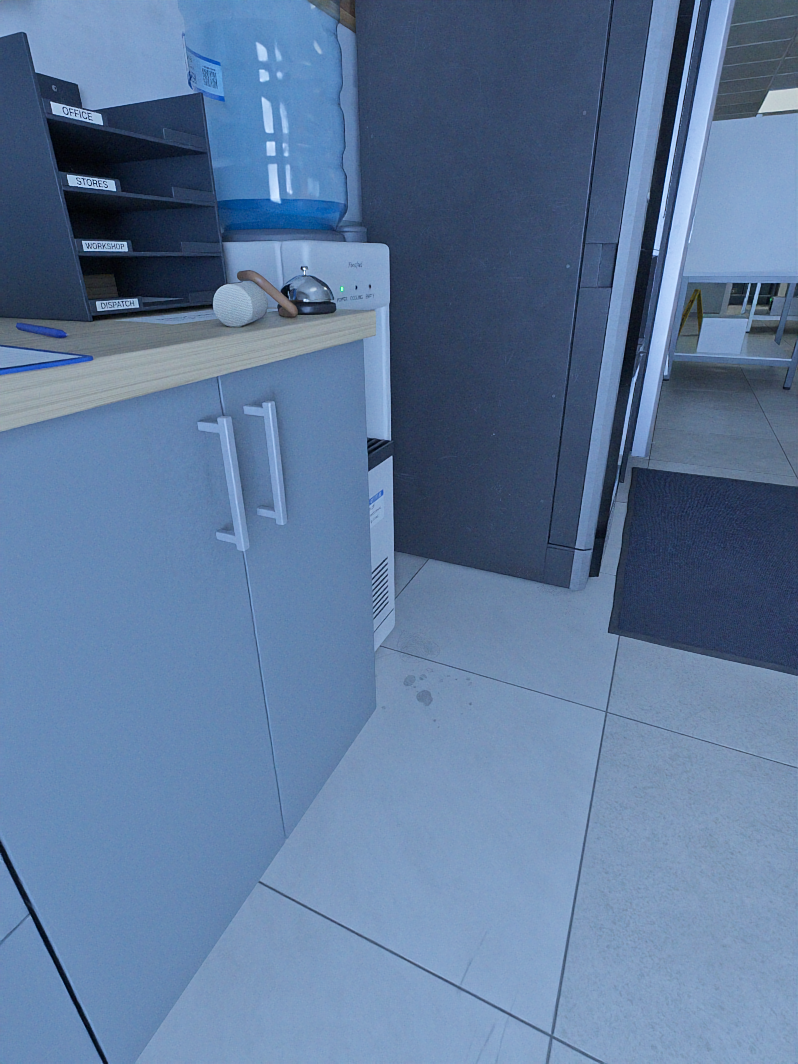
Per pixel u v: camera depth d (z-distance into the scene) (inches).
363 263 42.26
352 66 62.14
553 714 50.90
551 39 48.83
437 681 55.04
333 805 42.62
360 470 36.32
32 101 24.12
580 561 67.02
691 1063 28.79
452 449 68.44
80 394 16.96
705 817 41.41
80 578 18.93
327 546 34.07
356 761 46.34
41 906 19.77
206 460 23.41
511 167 53.95
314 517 32.10
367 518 38.51
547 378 60.28
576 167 51.71
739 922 34.86
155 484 21.16
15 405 15.29
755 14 171.77
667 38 45.96
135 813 23.19
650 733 48.78
